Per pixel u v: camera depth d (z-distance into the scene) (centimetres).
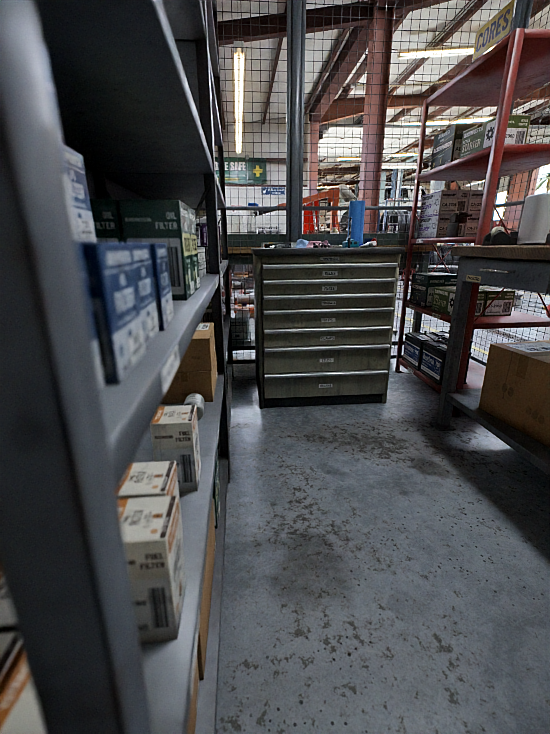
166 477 51.8
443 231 223.9
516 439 142.4
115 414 22.8
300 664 86.0
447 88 202.1
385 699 79.7
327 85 761.1
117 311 27.5
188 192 161.8
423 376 238.5
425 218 235.7
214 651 79.2
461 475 154.2
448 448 174.3
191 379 110.5
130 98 57.8
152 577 42.5
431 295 236.6
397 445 177.0
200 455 84.7
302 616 96.7
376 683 82.4
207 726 67.3
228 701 79.4
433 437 184.1
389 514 132.3
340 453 170.5
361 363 211.7
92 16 37.5
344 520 129.5
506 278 141.3
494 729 75.2
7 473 14.2
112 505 18.2
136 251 35.2
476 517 130.9
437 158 223.1
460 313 173.9
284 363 207.4
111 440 19.9
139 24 38.7
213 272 128.7
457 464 161.8
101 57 45.4
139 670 22.0
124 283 29.5
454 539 121.3
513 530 125.2
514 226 1572.7
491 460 164.7
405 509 134.7
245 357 315.4
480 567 111.1
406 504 137.3
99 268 24.9
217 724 75.8
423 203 237.9
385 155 1399.8
